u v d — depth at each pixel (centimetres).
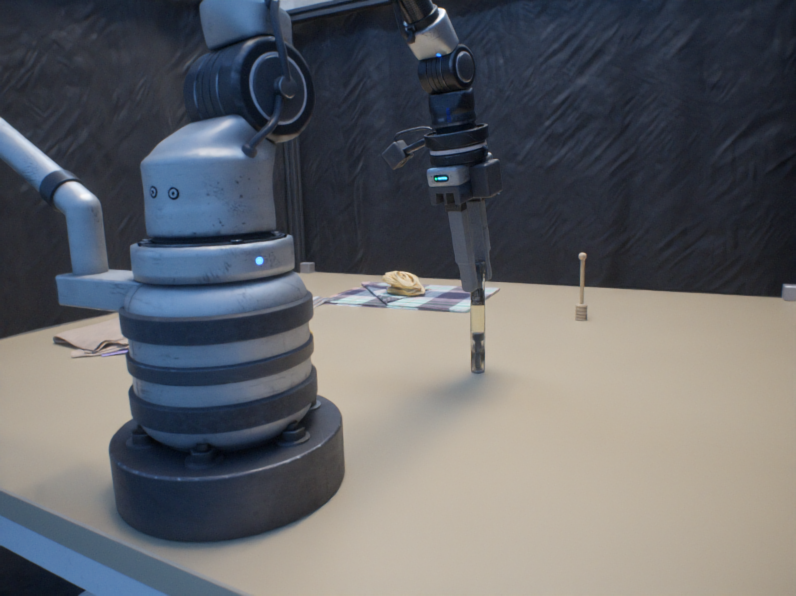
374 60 139.9
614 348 78.5
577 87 119.4
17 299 96.8
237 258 38.0
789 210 105.4
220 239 38.9
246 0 39.6
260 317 38.2
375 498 42.6
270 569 34.9
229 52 39.9
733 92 106.2
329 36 145.1
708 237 112.6
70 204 43.6
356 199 149.9
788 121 102.8
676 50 109.1
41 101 98.3
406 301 112.1
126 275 43.6
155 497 37.5
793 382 63.1
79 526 40.2
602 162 119.0
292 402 40.9
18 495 44.1
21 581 147.9
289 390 41.0
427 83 60.7
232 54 39.4
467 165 61.6
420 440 52.2
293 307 40.3
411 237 143.7
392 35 137.5
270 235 44.7
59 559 44.6
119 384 69.8
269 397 39.7
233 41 41.0
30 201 98.1
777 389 61.3
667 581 32.5
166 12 119.4
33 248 99.1
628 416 55.8
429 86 60.9
